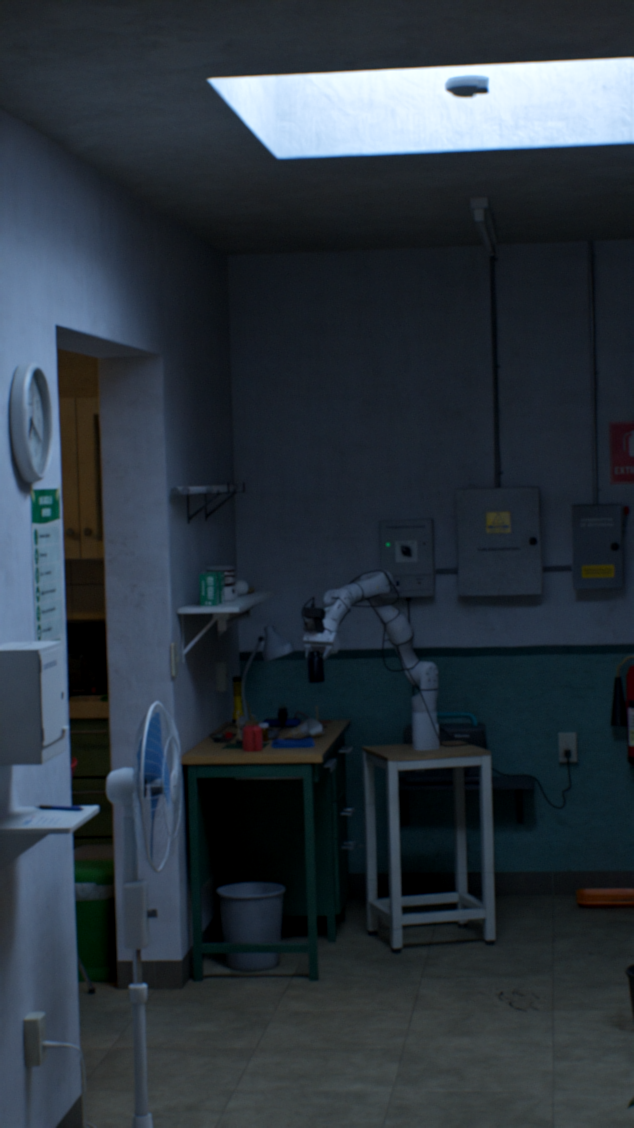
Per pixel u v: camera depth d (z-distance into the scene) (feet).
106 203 21.550
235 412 29.656
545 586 29.331
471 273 29.243
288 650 26.271
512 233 27.866
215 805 26.407
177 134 19.076
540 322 29.179
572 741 29.258
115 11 14.013
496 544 29.019
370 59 15.874
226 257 29.470
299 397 29.558
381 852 29.723
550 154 20.945
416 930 27.511
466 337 29.289
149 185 22.332
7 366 17.463
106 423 24.522
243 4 13.909
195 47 15.251
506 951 26.173
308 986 24.672
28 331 18.191
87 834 28.220
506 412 29.279
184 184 22.330
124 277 22.372
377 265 29.370
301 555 29.654
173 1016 23.476
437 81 20.553
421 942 26.802
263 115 19.771
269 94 20.223
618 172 22.375
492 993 24.102
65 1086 18.883
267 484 29.656
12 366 17.622
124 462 24.521
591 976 24.774
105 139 19.245
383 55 15.737
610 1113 19.532
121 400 24.493
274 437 29.617
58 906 18.774
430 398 29.376
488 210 24.346
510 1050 21.726
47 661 16.695
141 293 23.285
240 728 26.500
